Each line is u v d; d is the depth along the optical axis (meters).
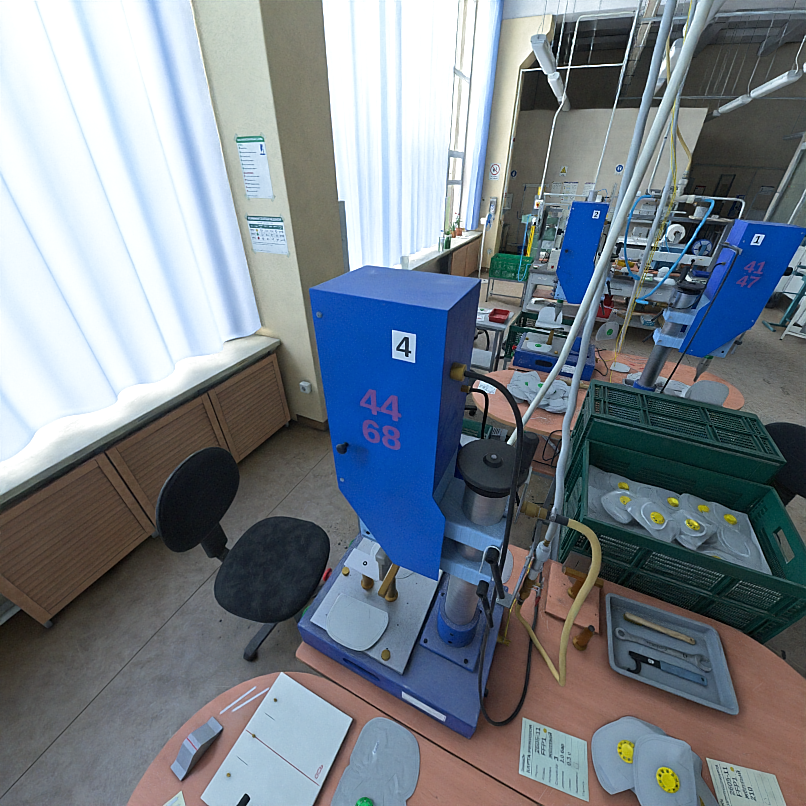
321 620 0.866
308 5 1.658
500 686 0.851
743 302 1.289
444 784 0.705
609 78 8.858
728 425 1.215
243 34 1.534
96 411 1.749
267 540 1.490
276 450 2.655
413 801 0.683
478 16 5.143
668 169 6.702
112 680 1.421
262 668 1.480
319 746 0.746
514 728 0.782
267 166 1.837
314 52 1.774
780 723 0.770
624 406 1.306
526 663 0.893
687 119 6.212
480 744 0.759
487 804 0.679
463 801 0.683
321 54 1.819
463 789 0.698
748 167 8.551
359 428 0.508
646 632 0.947
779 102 7.749
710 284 1.373
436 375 0.400
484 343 4.307
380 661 0.794
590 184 7.383
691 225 9.495
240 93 1.688
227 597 1.289
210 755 0.735
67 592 1.595
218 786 0.687
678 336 1.487
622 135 6.739
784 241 1.150
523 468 0.490
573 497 1.267
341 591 0.928
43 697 1.356
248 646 1.469
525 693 0.833
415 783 0.704
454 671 0.789
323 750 0.740
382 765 0.727
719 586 0.921
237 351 2.335
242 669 1.474
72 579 1.608
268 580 1.343
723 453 1.108
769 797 0.667
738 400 1.948
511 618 0.987
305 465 2.524
